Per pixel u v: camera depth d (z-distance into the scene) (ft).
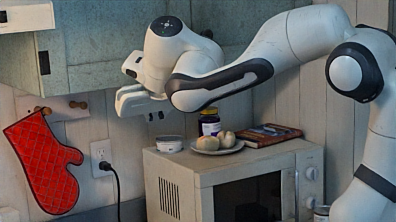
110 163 8.213
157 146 8.023
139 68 5.971
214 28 7.405
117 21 6.750
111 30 6.736
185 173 7.551
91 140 8.031
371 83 4.990
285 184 8.016
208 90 5.511
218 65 5.763
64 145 7.524
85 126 7.948
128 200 8.474
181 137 8.136
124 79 6.909
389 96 5.118
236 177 7.617
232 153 7.973
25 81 6.684
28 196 7.748
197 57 5.658
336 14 5.149
